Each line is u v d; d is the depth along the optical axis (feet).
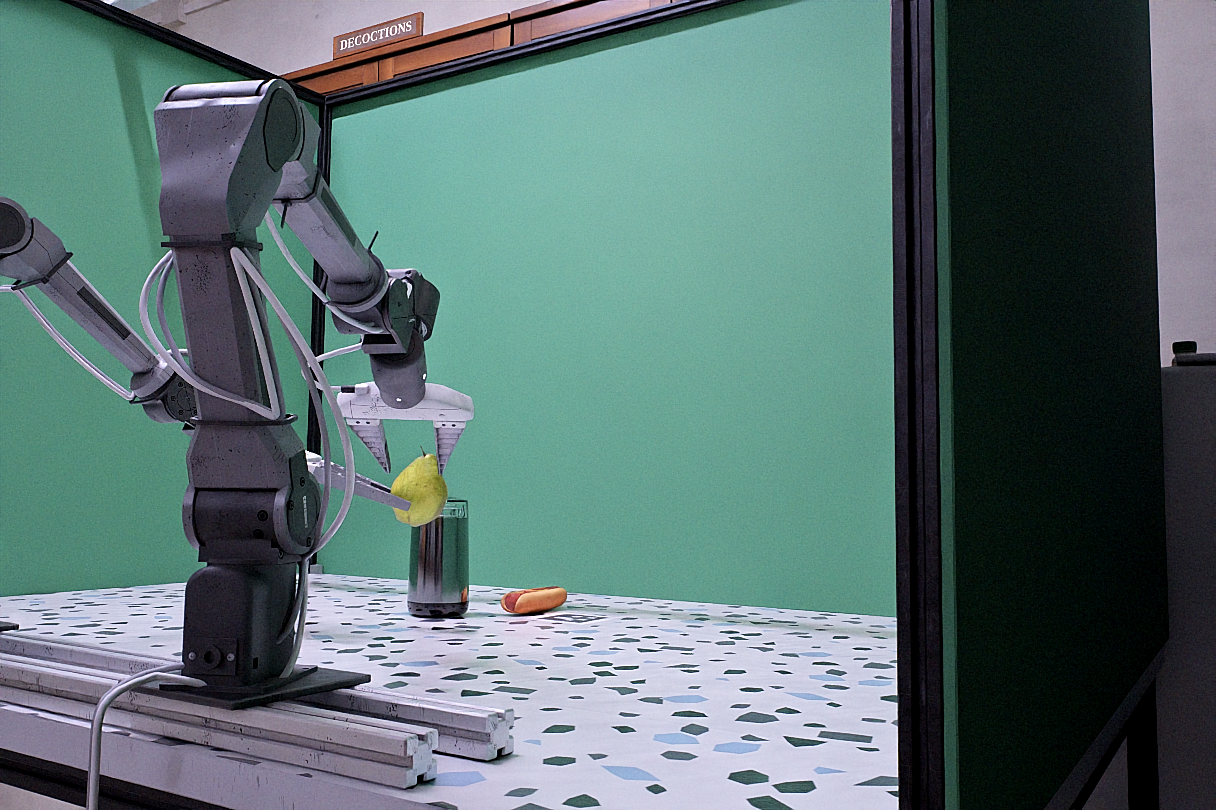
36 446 5.536
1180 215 6.429
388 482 6.752
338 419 2.236
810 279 5.309
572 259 6.109
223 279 2.364
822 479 5.195
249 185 2.367
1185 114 6.457
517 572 6.149
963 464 1.533
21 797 9.475
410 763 2.055
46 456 5.580
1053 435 2.179
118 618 4.568
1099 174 2.947
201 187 2.334
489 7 9.405
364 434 3.901
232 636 2.386
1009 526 1.786
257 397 2.450
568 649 3.846
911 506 1.516
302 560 2.616
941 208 1.523
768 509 5.336
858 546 5.072
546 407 6.128
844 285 5.210
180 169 2.356
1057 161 2.340
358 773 2.101
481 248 6.484
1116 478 3.040
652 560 5.673
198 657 2.385
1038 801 1.916
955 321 1.522
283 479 2.488
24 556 5.464
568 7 7.765
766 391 5.391
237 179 2.343
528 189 6.322
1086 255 2.676
